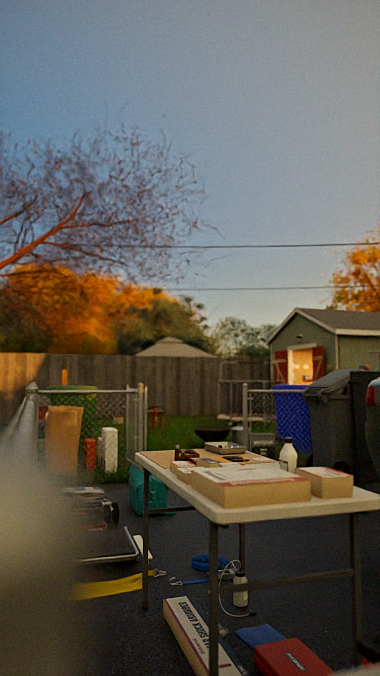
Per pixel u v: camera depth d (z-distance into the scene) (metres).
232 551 3.133
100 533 3.203
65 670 0.138
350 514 1.672
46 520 0.131
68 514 0.138
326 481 1.541
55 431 5.149
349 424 5.454
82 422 6.510
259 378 14.310
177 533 3.499
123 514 3.991
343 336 11.289
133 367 13.154
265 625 2.175
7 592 0.119
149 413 10.440
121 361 13.066
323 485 1.537
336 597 2.470
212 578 1.482
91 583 0.146
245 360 14.217
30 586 0.123
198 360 13.759
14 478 0.133
